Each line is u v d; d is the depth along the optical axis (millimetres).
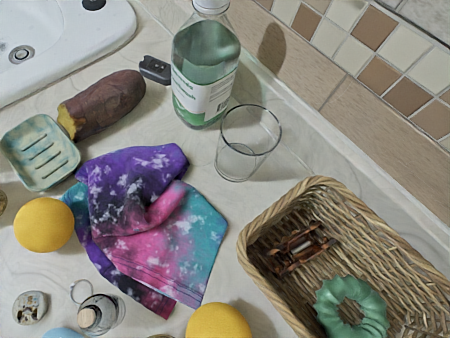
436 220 289
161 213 347
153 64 461
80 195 386
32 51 669
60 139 420
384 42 243
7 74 459
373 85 270
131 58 493
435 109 237
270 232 358
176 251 352
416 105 248
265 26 342
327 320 296
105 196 365
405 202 301
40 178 398
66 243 366
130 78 402
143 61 464
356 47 264
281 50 342
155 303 331
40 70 460
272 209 298
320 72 313
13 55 667
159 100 454
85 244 355
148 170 369
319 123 344
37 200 327
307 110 353
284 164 400
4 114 453
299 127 365
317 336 310
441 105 232
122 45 502
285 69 353
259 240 352
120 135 430
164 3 476
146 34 516
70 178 403
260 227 307
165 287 335
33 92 465
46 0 602
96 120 401
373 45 250
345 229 361
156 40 509
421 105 244
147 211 349
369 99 282
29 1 704
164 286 336
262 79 376
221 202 381
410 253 277
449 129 237
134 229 340
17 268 355
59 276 350
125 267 336
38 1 673
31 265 356
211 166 403
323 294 307
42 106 457
